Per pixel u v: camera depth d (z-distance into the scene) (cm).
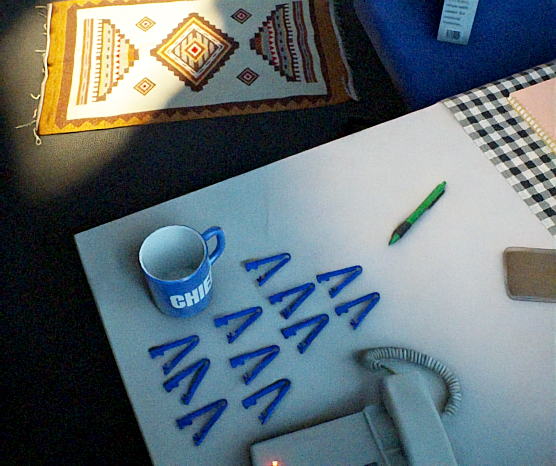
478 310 85.8
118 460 148.3
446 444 66.0
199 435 77.0
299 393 79.7
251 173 99.2
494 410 78.1
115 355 82.9
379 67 220.7
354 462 70.8
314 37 229.1
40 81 219.2
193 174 195.4
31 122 208.5
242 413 78.4
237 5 240.0
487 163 99.8
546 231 92.6
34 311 170.1
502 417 77.6
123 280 89.0
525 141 102.1
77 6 241.3
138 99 213.1
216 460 75.3
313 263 90.2
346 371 81.3
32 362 162.1
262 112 209.1
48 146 202.5
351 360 82.1
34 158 199.8
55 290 173.6
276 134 204.0
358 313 85.8
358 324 84.1
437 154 100.9
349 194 96.8
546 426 76.9
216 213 95.1
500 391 79.5
